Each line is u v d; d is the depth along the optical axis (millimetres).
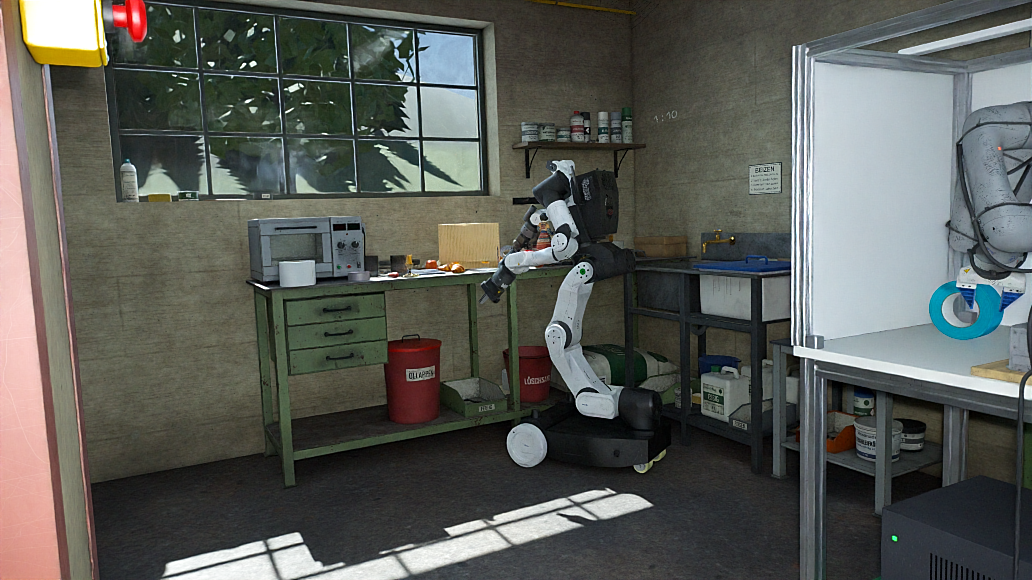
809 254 1555
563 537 2561
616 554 2420
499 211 4199
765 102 3653
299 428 3485
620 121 4412
